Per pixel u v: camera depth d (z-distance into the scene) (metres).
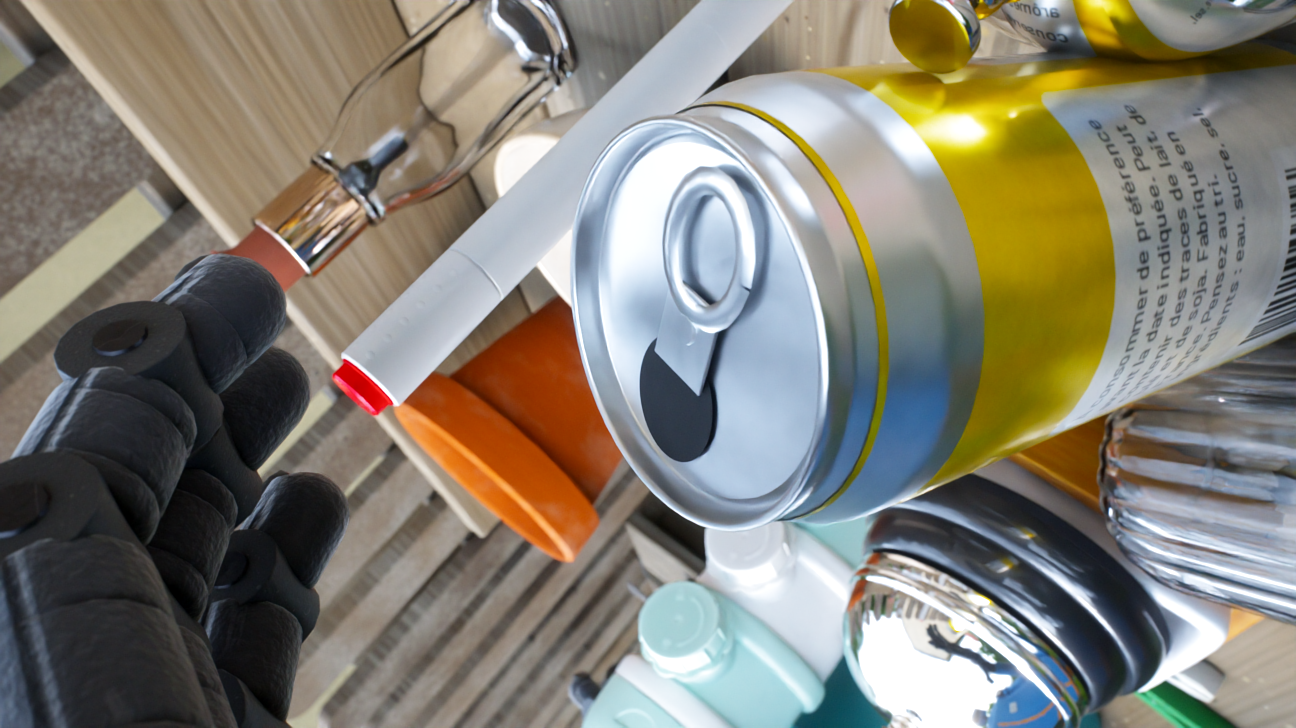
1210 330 0.140
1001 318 0.107
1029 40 0.146
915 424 0.106
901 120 0.108
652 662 0.447
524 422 0.491
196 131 0.382
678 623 0.413
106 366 0.116
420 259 0.530
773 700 0.437
